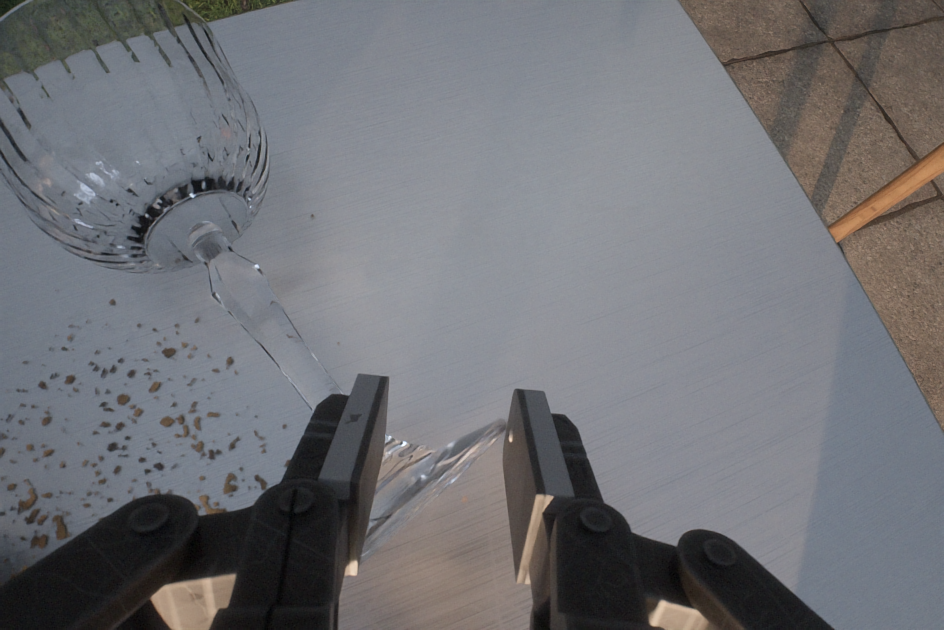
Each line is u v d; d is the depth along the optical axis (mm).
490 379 166
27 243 169
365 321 169
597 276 181
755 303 182
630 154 201
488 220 186
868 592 150
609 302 178
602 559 69
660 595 70
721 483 159
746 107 215
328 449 89
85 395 153
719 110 213
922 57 1510
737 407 168
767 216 196
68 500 141
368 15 216
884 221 1269
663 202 194
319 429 94
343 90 201
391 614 139
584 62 216
